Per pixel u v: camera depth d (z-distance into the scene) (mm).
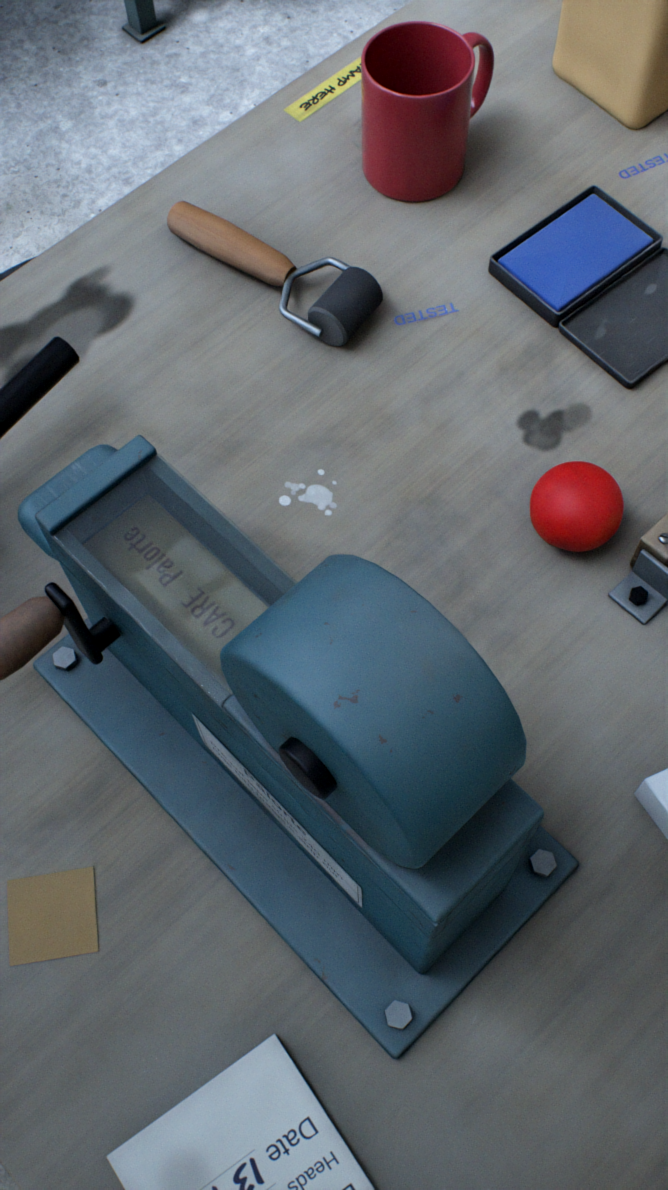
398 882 484
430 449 777
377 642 417
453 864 486
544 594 726
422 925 504
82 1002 625
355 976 620
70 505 570
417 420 787
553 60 924
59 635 723
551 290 816
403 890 484
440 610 723
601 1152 586
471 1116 595
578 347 807
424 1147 589
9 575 743
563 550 739
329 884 642
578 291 815
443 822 428
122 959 635
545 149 896
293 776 506
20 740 693
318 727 409
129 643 615
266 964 631
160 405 799
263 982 627
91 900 649
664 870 648
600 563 735
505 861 515
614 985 621
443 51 835
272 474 771
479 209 870
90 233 871
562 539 707
